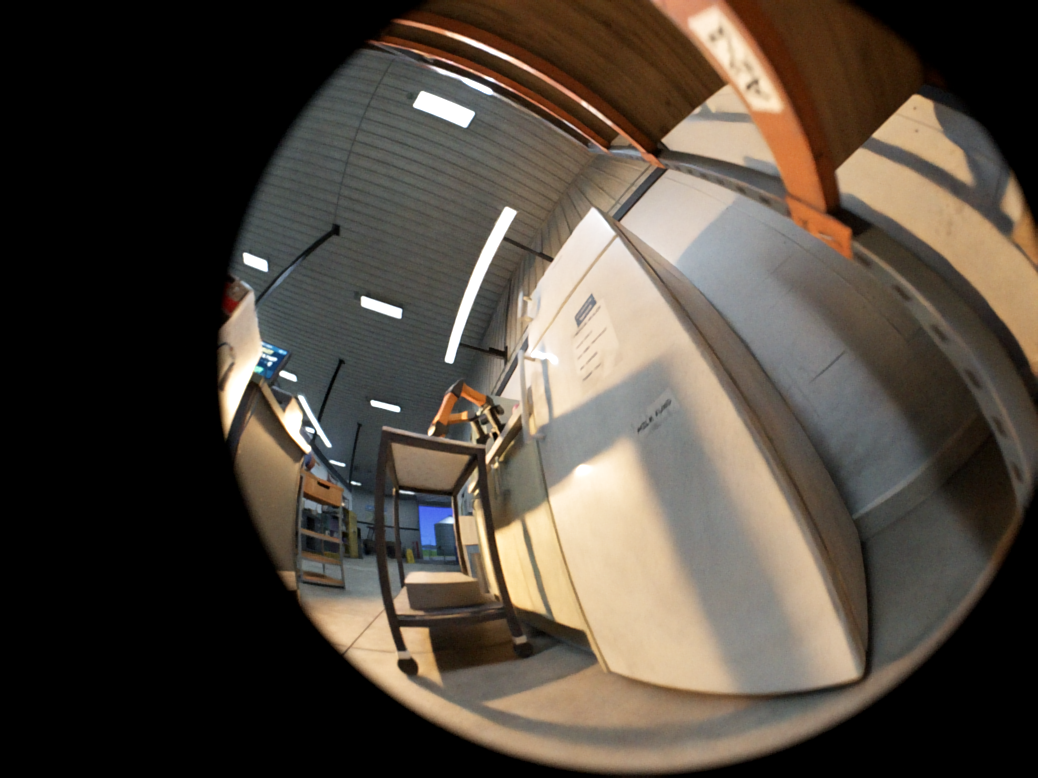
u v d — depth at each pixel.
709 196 1.272
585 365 0.560
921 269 0.099
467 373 6.395
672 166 0.401
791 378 0.774
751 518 0.235
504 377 3.129
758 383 0.534
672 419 0.359
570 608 0.420
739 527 0.241
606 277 0.599
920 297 0.101
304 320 2.286
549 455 0.588
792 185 0.165
